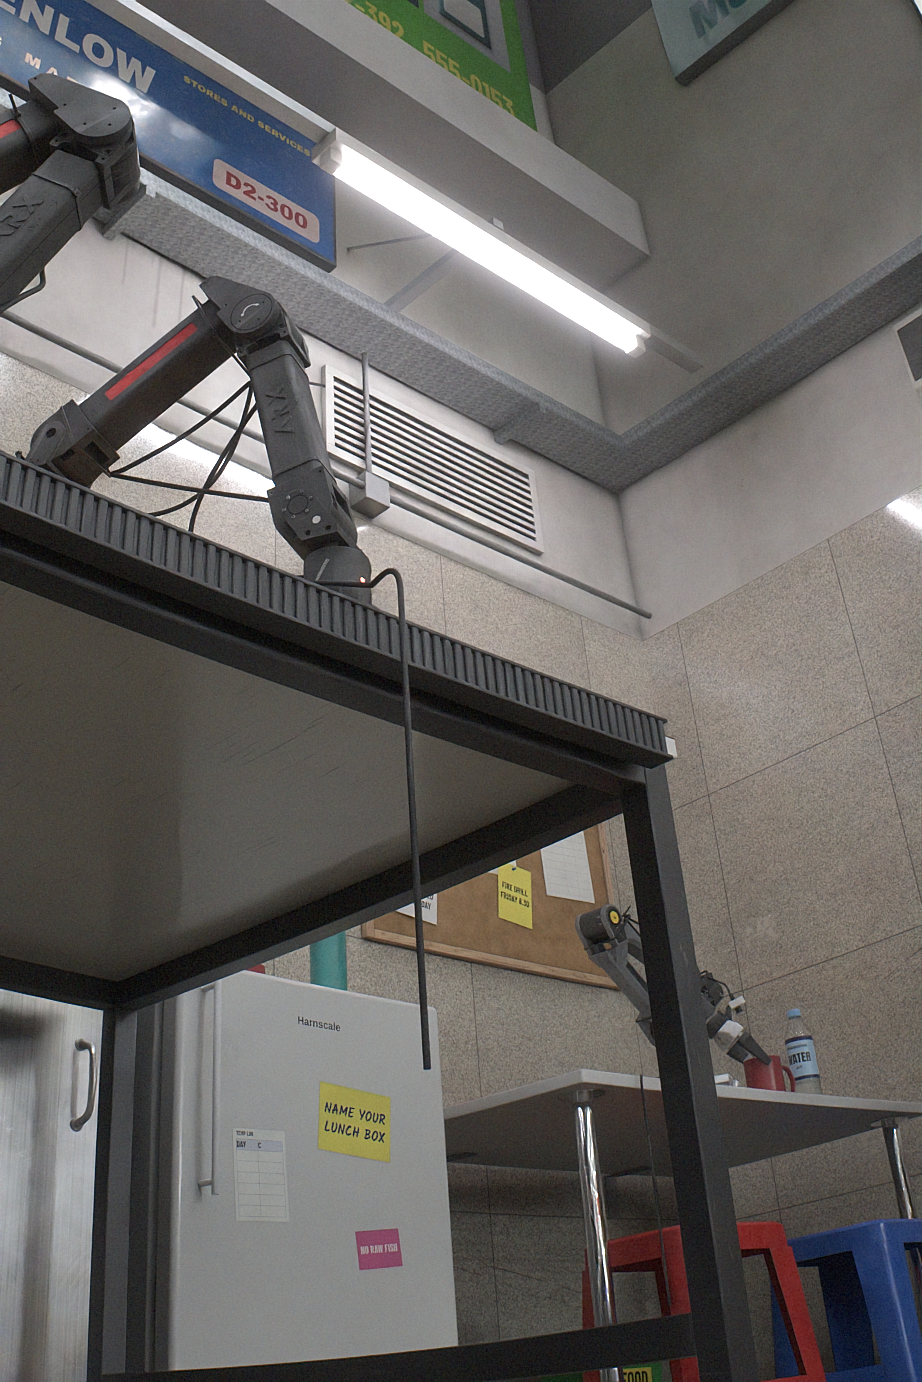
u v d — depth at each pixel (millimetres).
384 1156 2095
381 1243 1988
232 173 4392
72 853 1516
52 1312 1651
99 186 1262
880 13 5108
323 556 1273
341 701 1196
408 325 4328
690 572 4567
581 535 4693
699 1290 1041
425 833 1511
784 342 4458
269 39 4652
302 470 1354
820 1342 2953
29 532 1013
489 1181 2902
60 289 3665
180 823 1462
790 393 4606
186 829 1474
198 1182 1860
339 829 1490
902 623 3868
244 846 1515
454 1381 1157
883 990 3351
